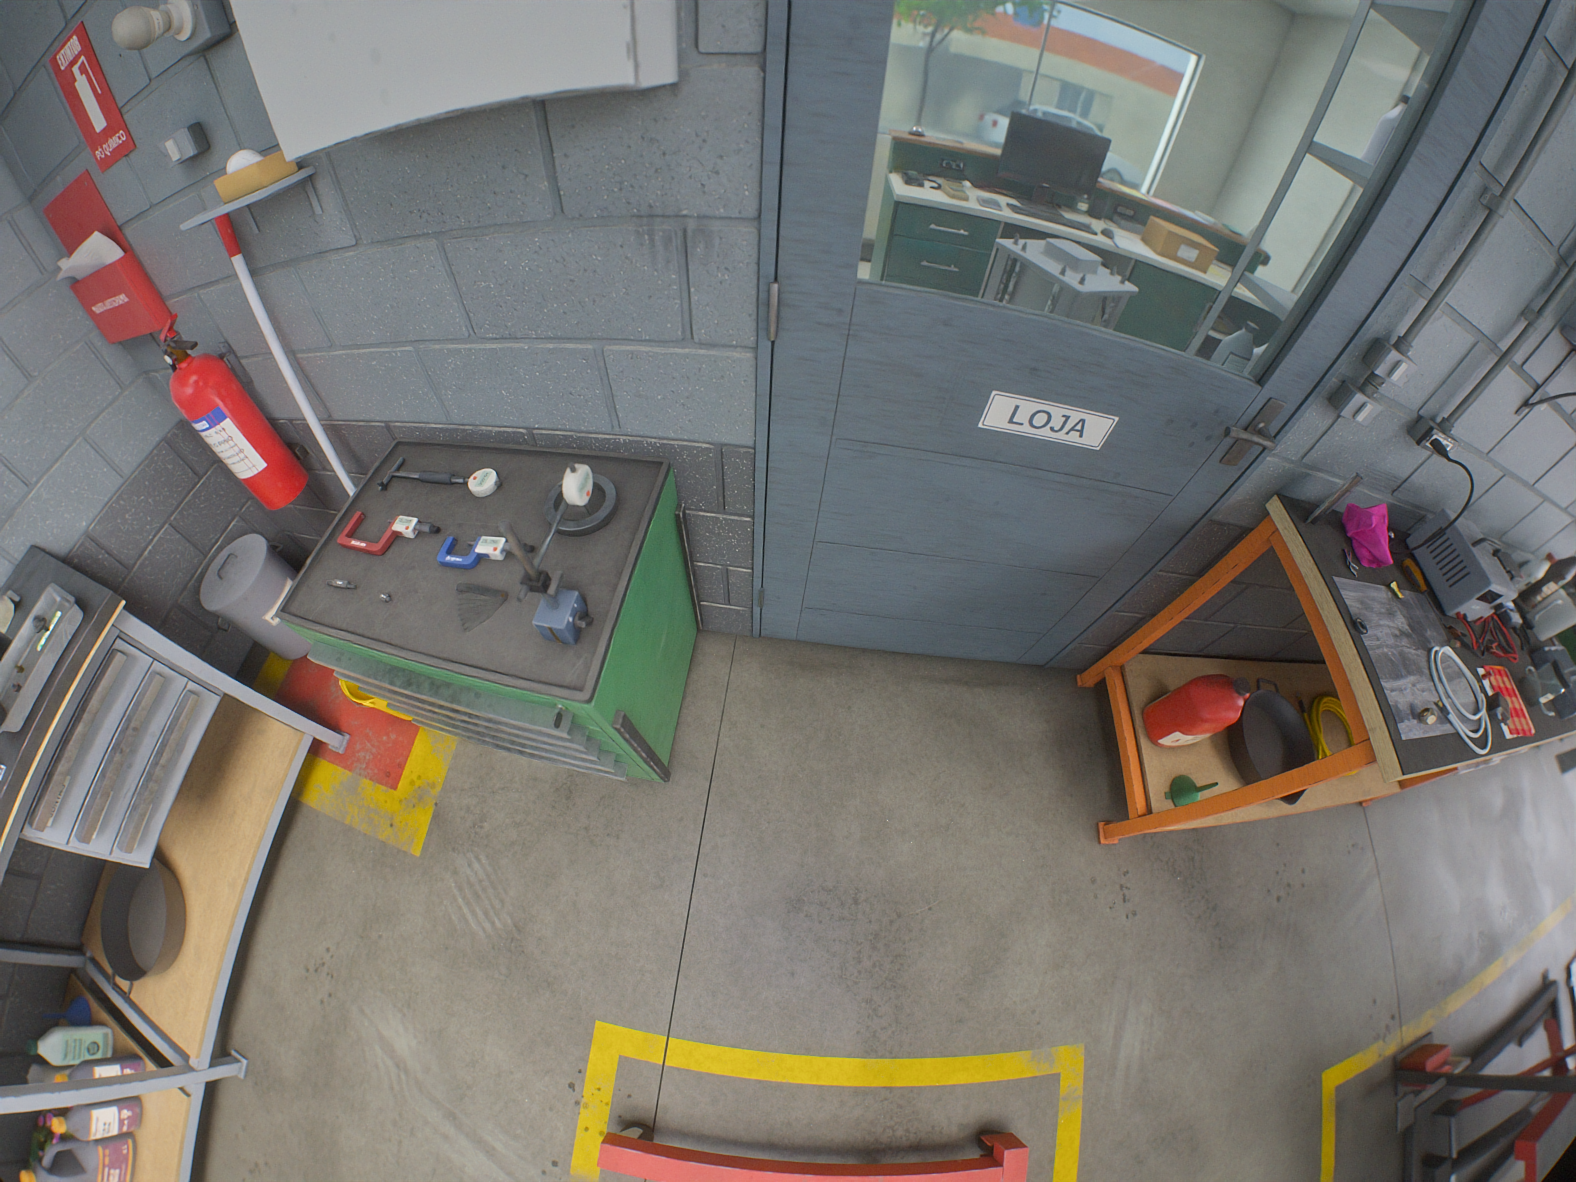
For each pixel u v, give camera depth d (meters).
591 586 0.714
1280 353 0.539
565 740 0.705
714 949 0.975
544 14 0.277
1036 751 1.292
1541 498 0.474
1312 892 0.918
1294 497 0.736
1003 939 0.982
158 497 0.919
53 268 0.449
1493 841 0.795
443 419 0.899
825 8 0.348
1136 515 0.870
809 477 0.923
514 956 0.913
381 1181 0.476
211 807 0.825
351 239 0.573
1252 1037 0.697
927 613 1.270
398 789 1.124
